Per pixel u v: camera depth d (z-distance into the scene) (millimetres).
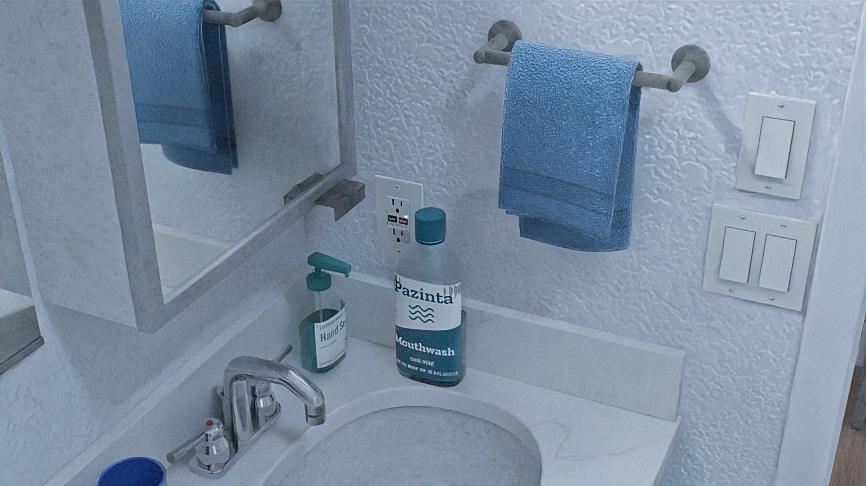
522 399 1423
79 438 1176
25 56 936
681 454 1419
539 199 1223
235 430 1324
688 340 1338
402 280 1388
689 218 1264
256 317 1422
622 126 1145
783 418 1327
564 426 1372
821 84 1130
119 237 986
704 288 1290
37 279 1066
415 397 1456
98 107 925
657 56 1195
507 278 1417
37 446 1117
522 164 1214
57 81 932
